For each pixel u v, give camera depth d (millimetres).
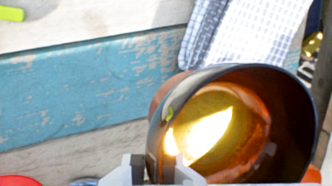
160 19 422
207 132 243
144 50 436
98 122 469
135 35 428
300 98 212
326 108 612
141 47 432
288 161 239
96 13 388
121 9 397
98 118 465
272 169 247
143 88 467
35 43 381
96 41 415
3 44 368
